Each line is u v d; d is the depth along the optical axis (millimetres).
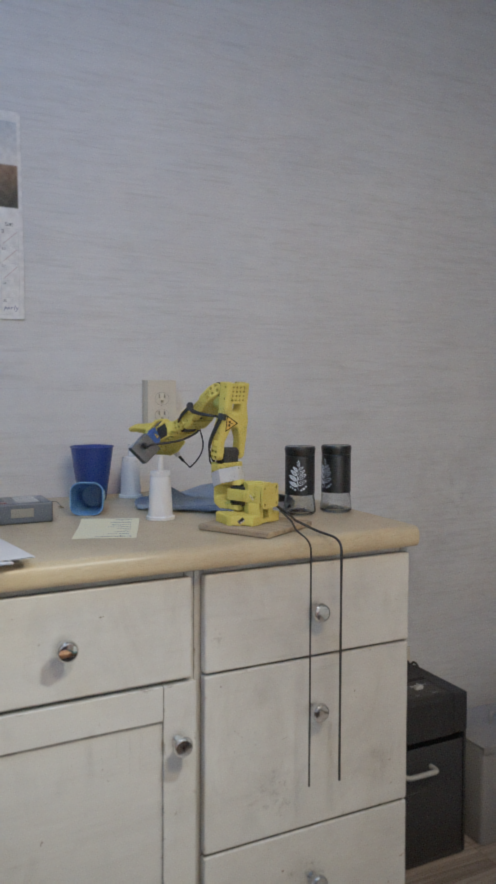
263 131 1931
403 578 1429
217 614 1262
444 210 2200
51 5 1688
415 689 1963
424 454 2227
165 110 1815
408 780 1857
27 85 1675
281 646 1321
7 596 1125
